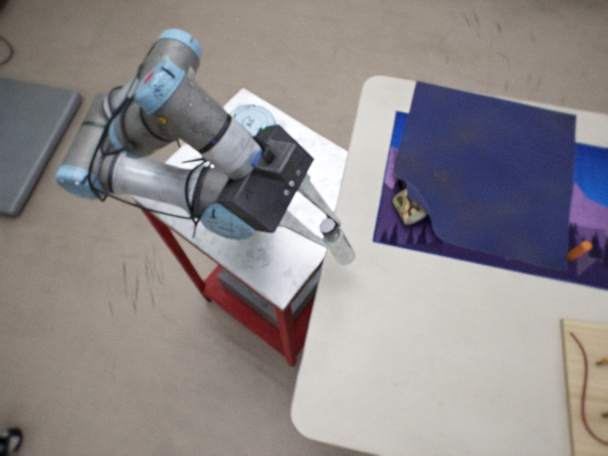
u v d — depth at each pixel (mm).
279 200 604
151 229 1734
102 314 1594
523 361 758
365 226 861
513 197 883
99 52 2112
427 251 839
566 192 888
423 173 908
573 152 932
